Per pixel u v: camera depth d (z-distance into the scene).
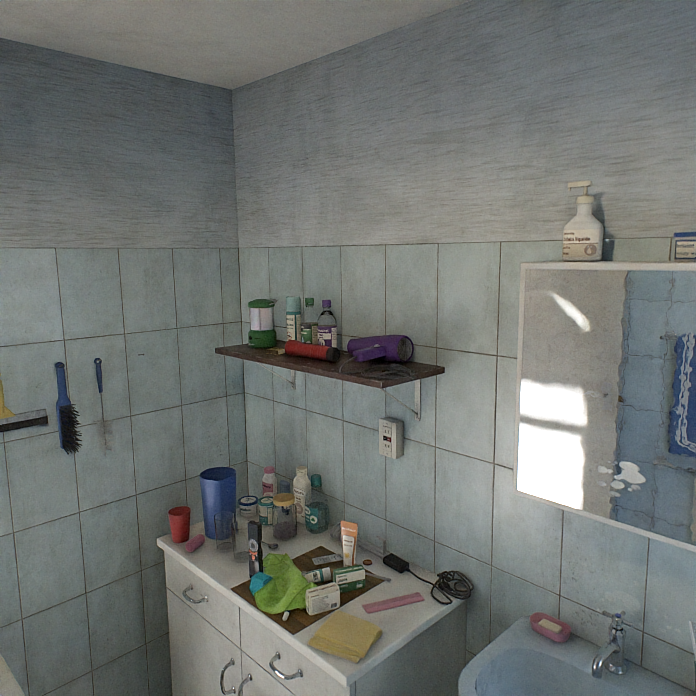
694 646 1.227
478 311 1.573
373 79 1.748
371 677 1.443
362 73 1.776
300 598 1.620
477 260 1.556
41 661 1.990
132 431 2.121
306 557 1.893
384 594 1.688
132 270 2.057
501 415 1.561
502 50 1.443
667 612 1.317
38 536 1.936
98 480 2.054
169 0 1.472
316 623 1.561
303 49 1.825
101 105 1.935
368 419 1.929
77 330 1.950
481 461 1.625
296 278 2.109
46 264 1.863
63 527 1.989
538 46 1.378
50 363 1.902
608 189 1.302
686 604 1.286
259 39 1.738
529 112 1.412
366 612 1.606
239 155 2.278
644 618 1.357
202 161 2.207
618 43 1.254
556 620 1.500
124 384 2.081
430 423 1.740
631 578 1.365
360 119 1.804
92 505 2.049
